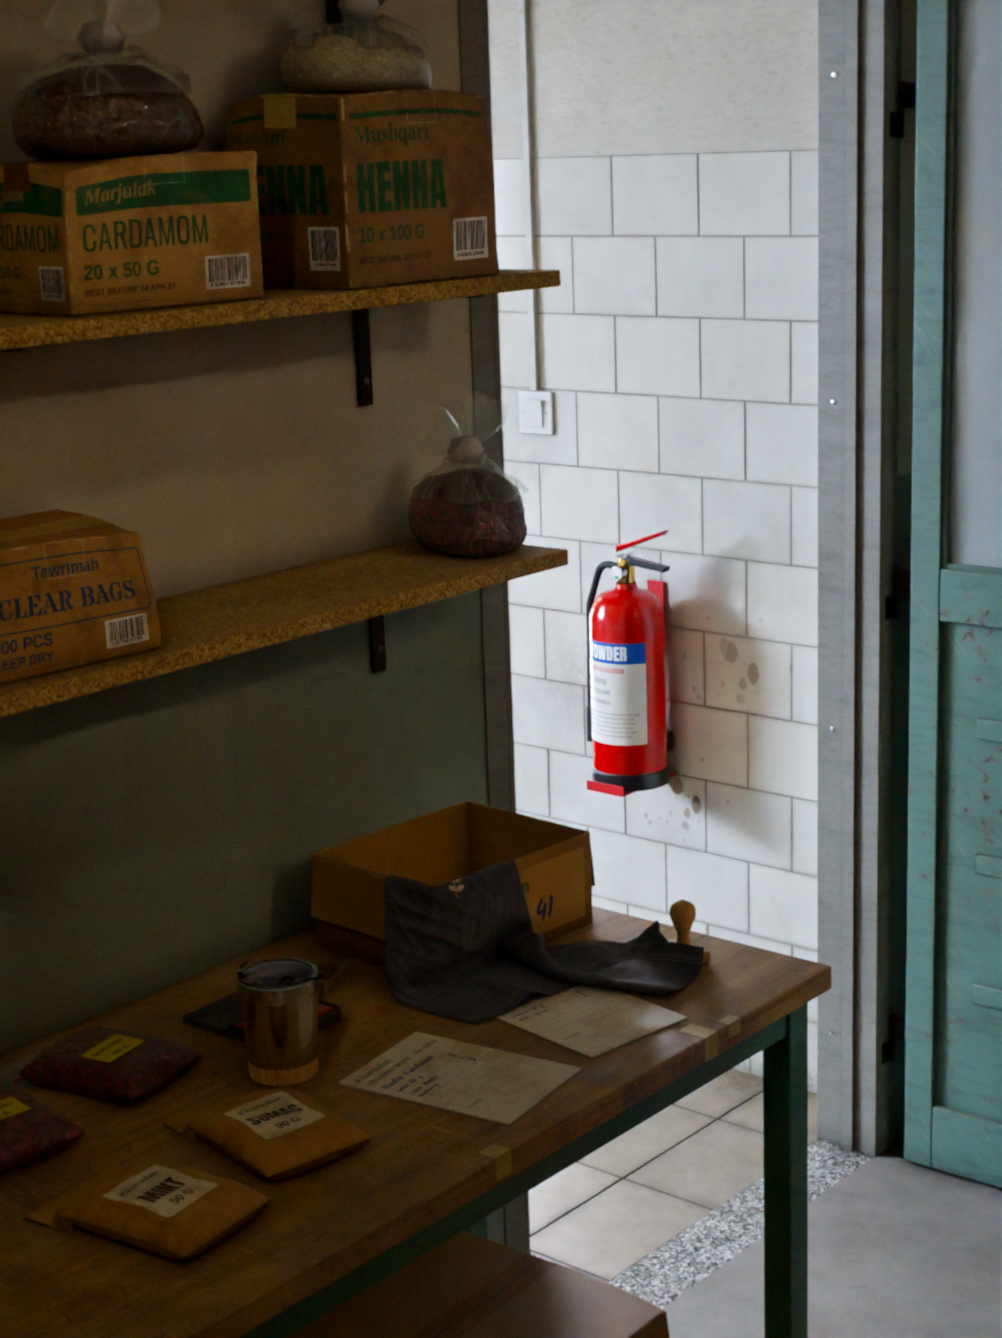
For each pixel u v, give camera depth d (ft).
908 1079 12.591
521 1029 7.720
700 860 13.939
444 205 7.895
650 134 13.023
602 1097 7.155
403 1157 6.773
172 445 7.927
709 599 13.457
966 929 12.178
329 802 8.823
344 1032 7.748
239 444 8.182
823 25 11.521
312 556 8.561
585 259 13.539
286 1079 7.315
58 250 6.741
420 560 8.512
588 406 13.767
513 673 14.674
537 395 13.984
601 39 13.113
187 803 8.217
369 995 8.078
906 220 11.738
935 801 12.084
